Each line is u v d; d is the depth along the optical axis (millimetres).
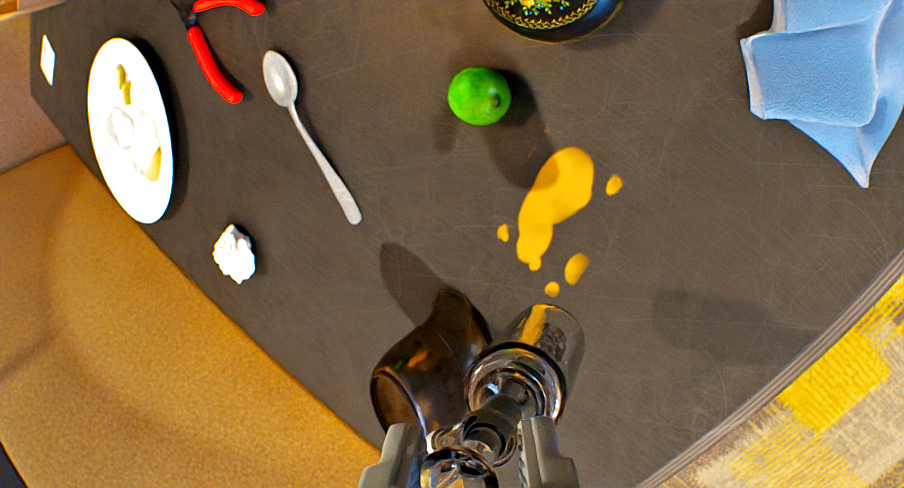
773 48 230
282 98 435
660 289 357
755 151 273
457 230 423
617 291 376
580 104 319
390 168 424
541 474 127
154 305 1183
